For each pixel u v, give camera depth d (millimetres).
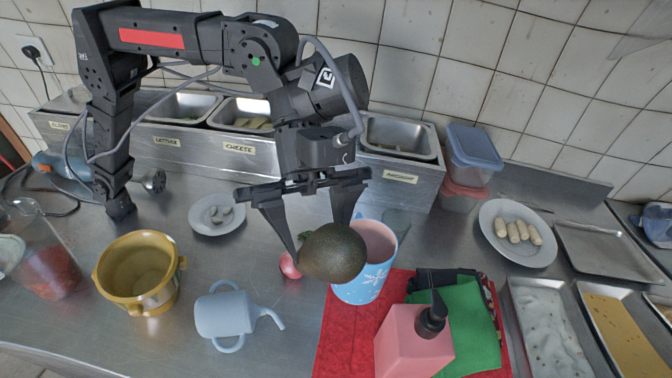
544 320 497
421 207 702
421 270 571
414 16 626
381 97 775
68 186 666
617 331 496
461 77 701
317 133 280
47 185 661
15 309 437
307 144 264
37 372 1066
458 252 634
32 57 767
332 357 452
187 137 662
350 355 457
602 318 515
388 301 533
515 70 659
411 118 801
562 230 707
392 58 702
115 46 329
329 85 302
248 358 441
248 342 460
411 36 658
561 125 725
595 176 806
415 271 585
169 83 823
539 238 643
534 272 605
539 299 532
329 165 272
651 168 754
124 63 367
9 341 402
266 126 762
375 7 627
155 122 688
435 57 681
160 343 437
